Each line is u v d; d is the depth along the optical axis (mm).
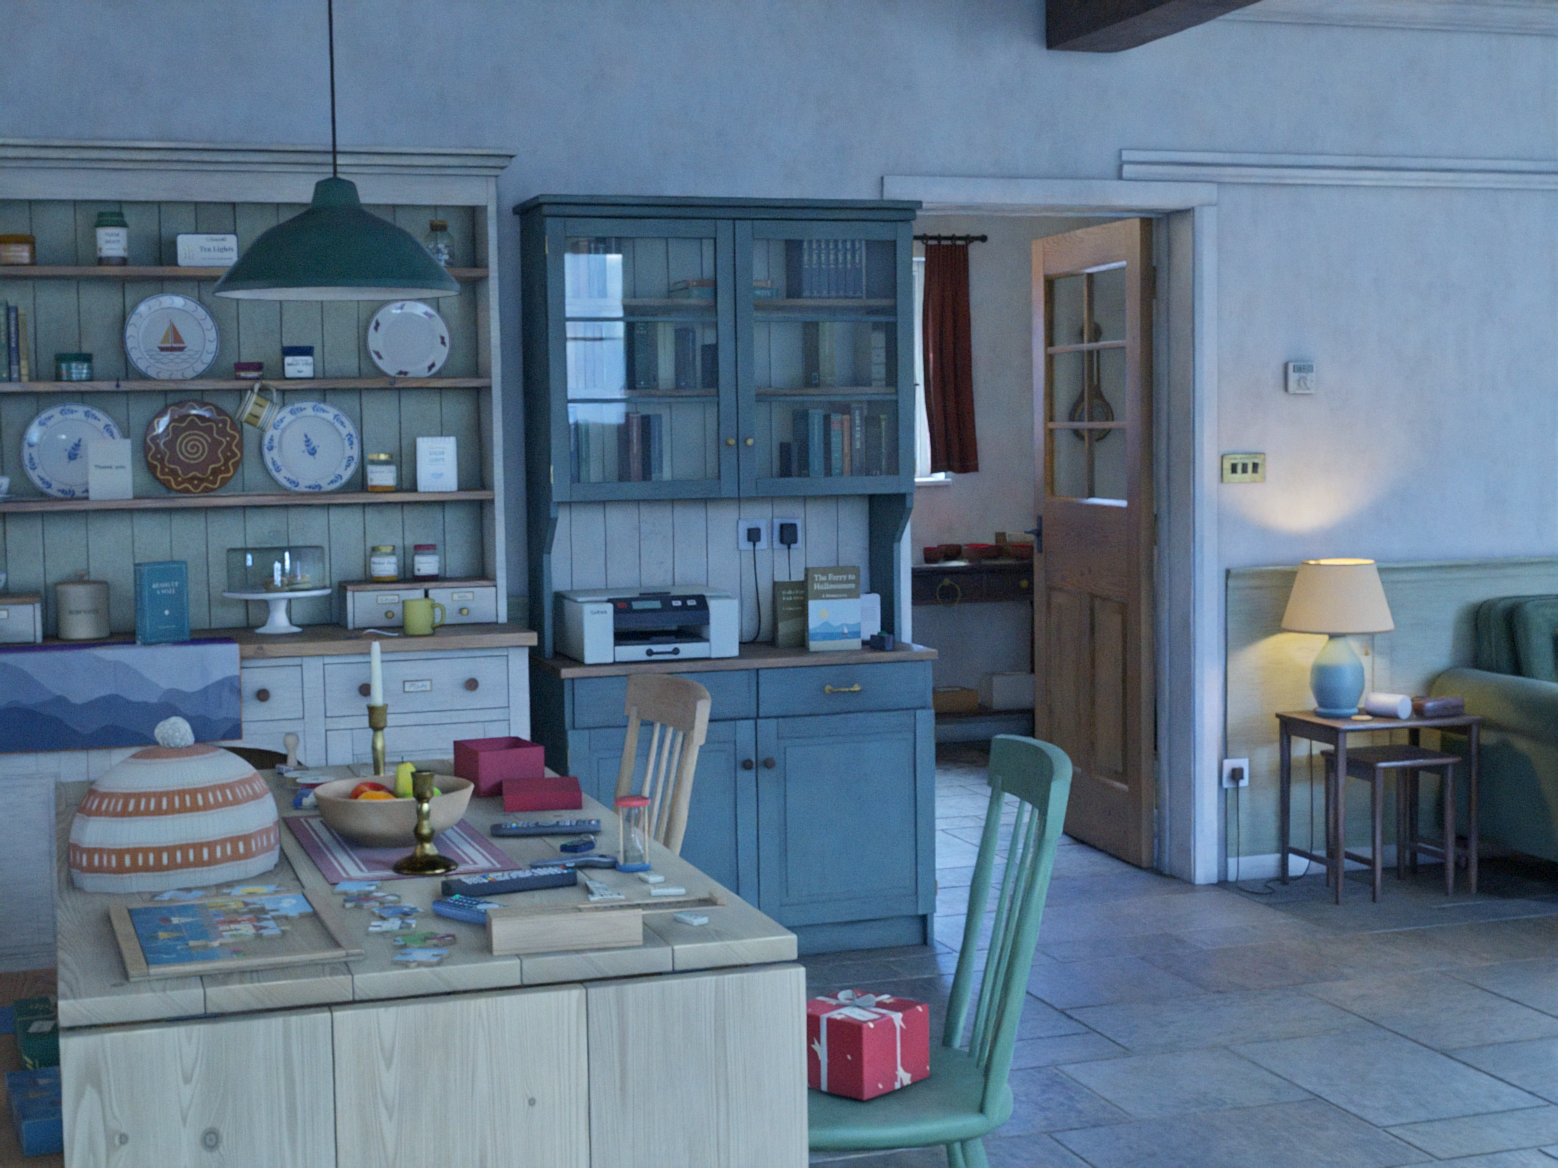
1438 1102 4579
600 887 3123
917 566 9304
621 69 6052
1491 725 6619
